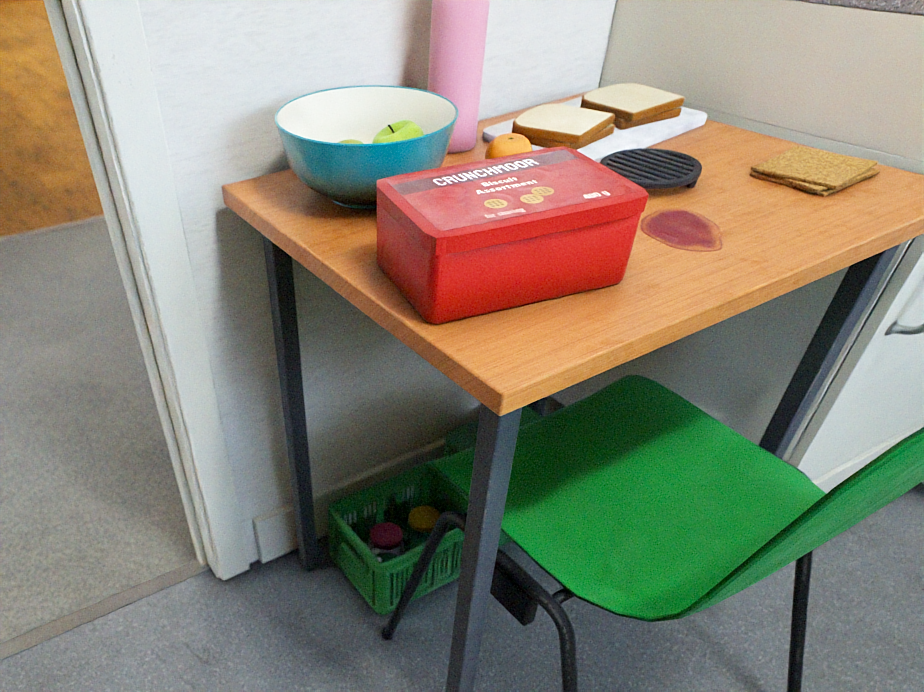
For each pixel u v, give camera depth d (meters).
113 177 0.939
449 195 0.698
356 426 1.414
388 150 0.805
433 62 0.967
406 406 1.456
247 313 1.134
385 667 1.300
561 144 0.976
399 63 1.030
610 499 0.962
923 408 1.352
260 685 1.281
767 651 1.306
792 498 0.949
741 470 0.994
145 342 1.123
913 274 0.969
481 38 0.944
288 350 1.106
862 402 1.180
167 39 0.867
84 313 2.257
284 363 1.118
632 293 0.729
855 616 1.357
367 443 1.461
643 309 0.706
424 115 0.936
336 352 1.275
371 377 1.356
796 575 1.071
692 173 0.890
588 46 1.181
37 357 2.081
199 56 0.894
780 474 0.983
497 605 1.394
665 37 1.115
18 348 2.117
